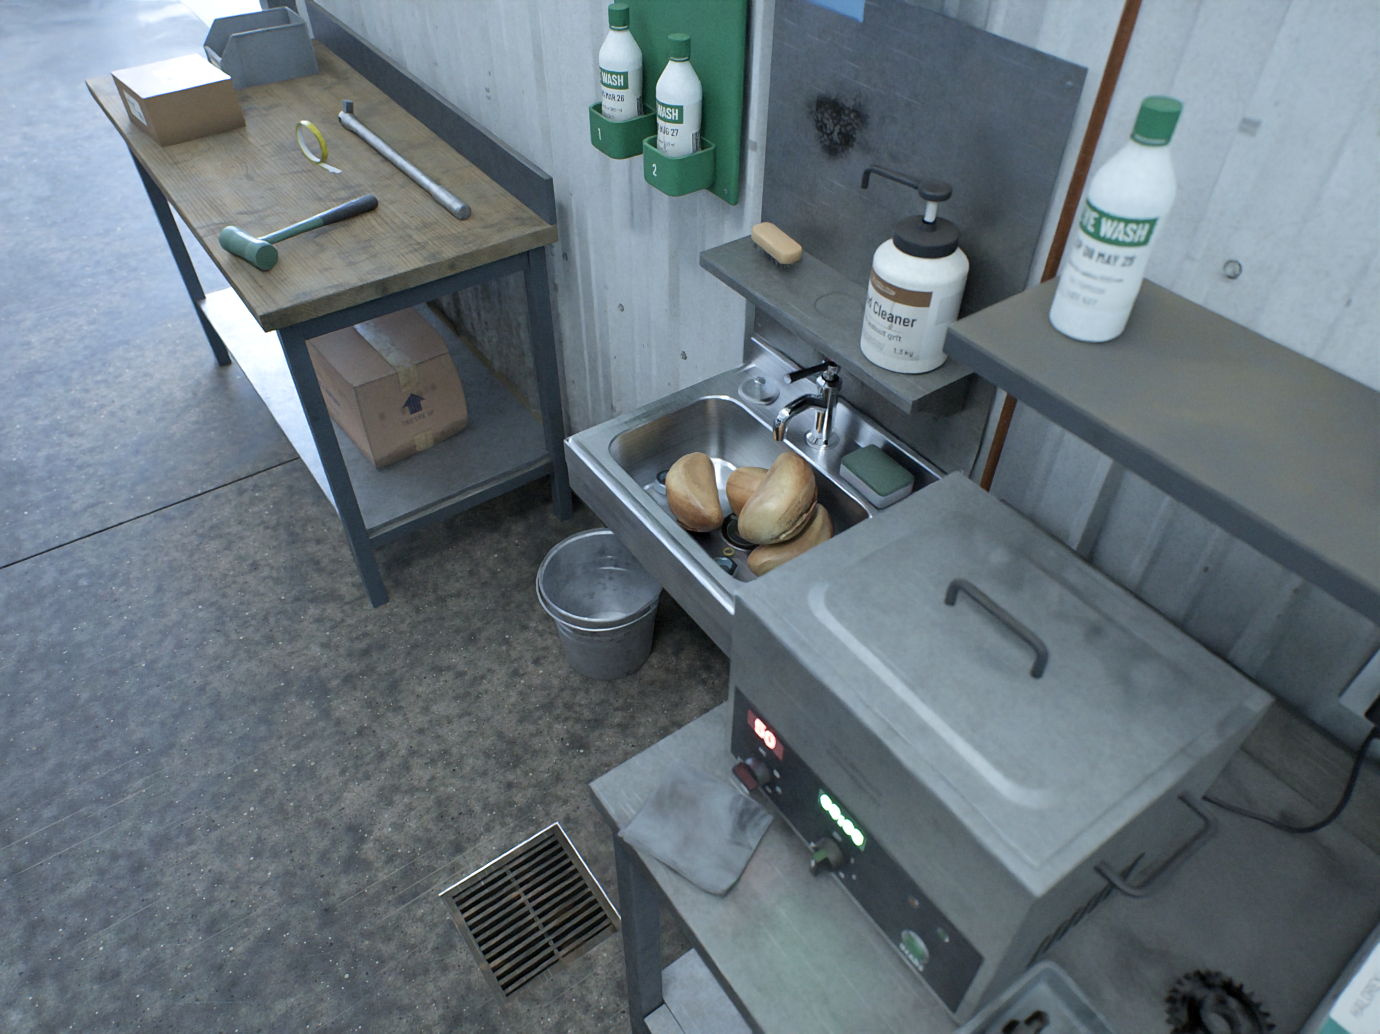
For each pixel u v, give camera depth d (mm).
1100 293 872
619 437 1502
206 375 3069
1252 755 1109
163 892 1872
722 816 1035
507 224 2006
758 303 1347
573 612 2321
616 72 1502
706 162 1476
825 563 925
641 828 1033
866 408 1456
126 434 2856
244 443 2832
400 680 2230
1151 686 822
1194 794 882
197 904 1856
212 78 2257
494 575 2466
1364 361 879
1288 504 752
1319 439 808
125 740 2112
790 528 1348
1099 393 852
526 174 1995
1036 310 949
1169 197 815
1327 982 936
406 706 2179
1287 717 1050
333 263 1885
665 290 1816
